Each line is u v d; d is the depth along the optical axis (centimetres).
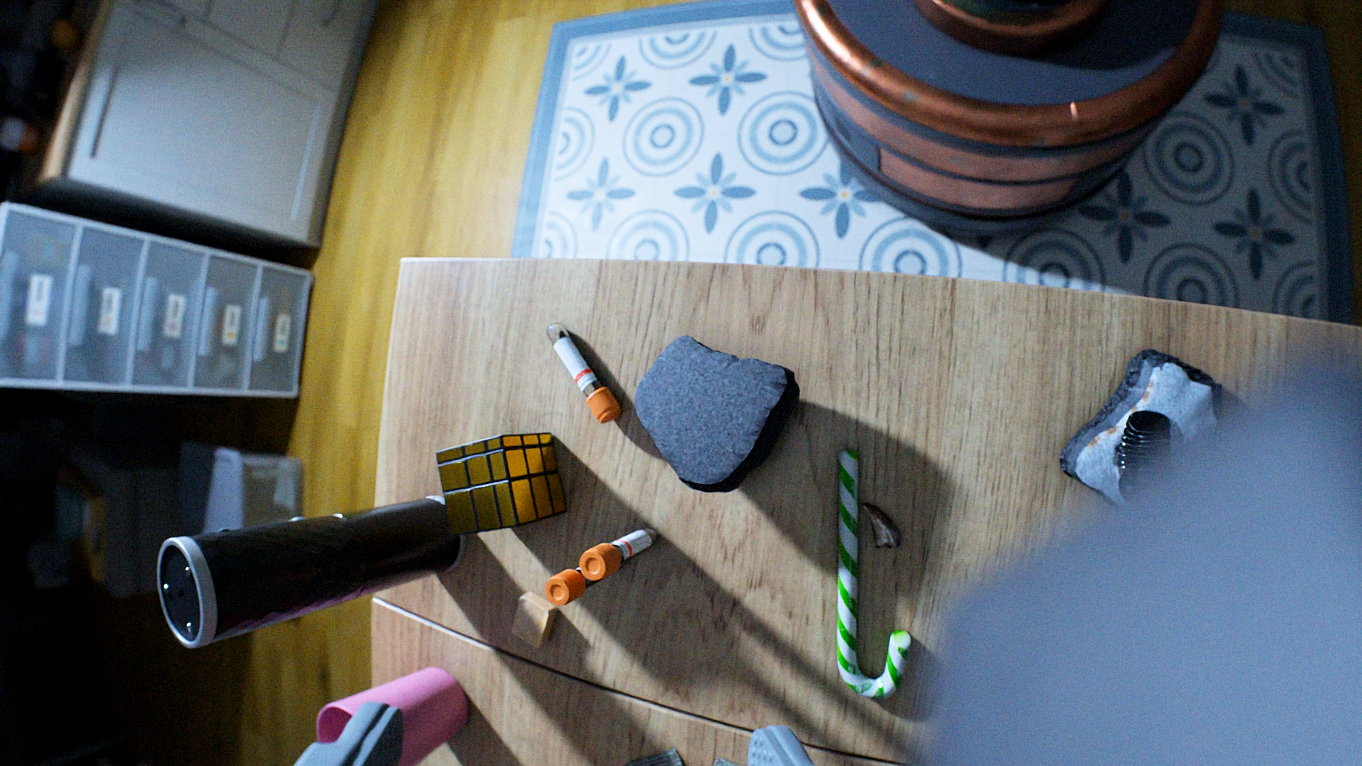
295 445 158.0
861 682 30.2
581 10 129.5
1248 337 24.6
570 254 125.9
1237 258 80.3
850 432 32.2
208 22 107.7
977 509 29.6
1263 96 77.6
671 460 32.1
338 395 151.2
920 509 30.7
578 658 37.5
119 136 95.2
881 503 31.4
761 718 33.0
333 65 146.7
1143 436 24.3
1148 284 86.4
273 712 162.5
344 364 150.8
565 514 38.2
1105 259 89.2
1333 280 73.0
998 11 52.7
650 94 121.3
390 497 44.0
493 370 40.8
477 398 41.2
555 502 37.0
